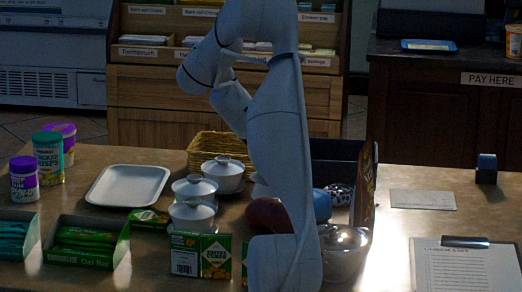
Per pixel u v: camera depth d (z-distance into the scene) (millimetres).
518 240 2138
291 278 1467
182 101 3891
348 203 2285
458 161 3769
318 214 2184
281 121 1557
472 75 3641
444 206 2296
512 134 3706
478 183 2425
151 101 3908
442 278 1966
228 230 2166
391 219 2231
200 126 3920
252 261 1481
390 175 2469
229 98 1970
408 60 3625
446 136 3743
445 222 2220
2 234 2061
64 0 5329
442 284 1943
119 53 3881
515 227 2199
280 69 1610
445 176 2468
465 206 2302
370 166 2157
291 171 1534
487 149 3727
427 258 2047
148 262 2019
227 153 2586
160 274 1973
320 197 2190
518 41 3602
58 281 1933
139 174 2430
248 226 2186
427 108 3717
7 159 4958
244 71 3825
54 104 5537
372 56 3638
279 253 1476
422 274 1982
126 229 2047
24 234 2063
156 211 2193
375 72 3689
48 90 5780
